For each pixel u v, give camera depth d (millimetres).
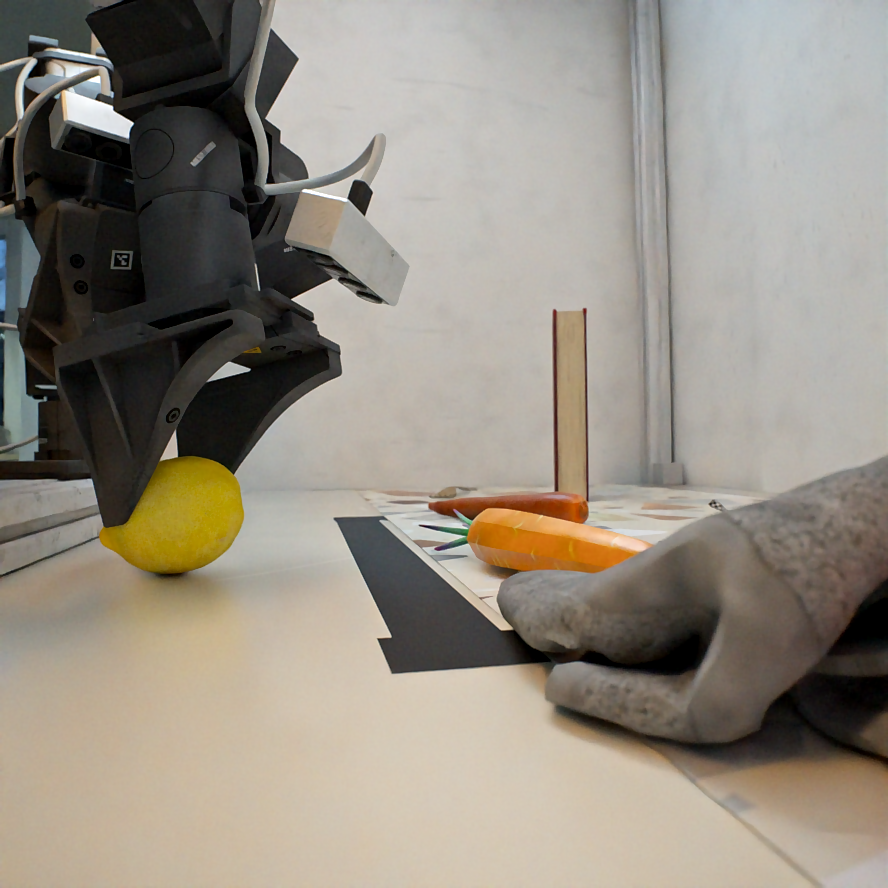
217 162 352
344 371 1149
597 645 163
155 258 341
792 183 895
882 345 758
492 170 1196
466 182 1187
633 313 1244
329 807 120
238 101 346
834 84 807
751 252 975
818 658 126
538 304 1212
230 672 196
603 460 1227
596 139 1228
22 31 2471
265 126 395
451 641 226
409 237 1167
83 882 97
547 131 1217
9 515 355
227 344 301
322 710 167
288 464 1131
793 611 121
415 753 142
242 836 110
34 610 272
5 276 3482
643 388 1220
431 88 1176
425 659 207
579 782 128
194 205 342
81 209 390
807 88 853
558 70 1220
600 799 122
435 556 405
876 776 124
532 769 134
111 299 442
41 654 212
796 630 121
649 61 1211
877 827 107
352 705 170
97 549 448
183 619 259
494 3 1200
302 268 338
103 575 352
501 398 1197
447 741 148
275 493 1050
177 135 345
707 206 1094
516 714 163
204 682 187
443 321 1176
